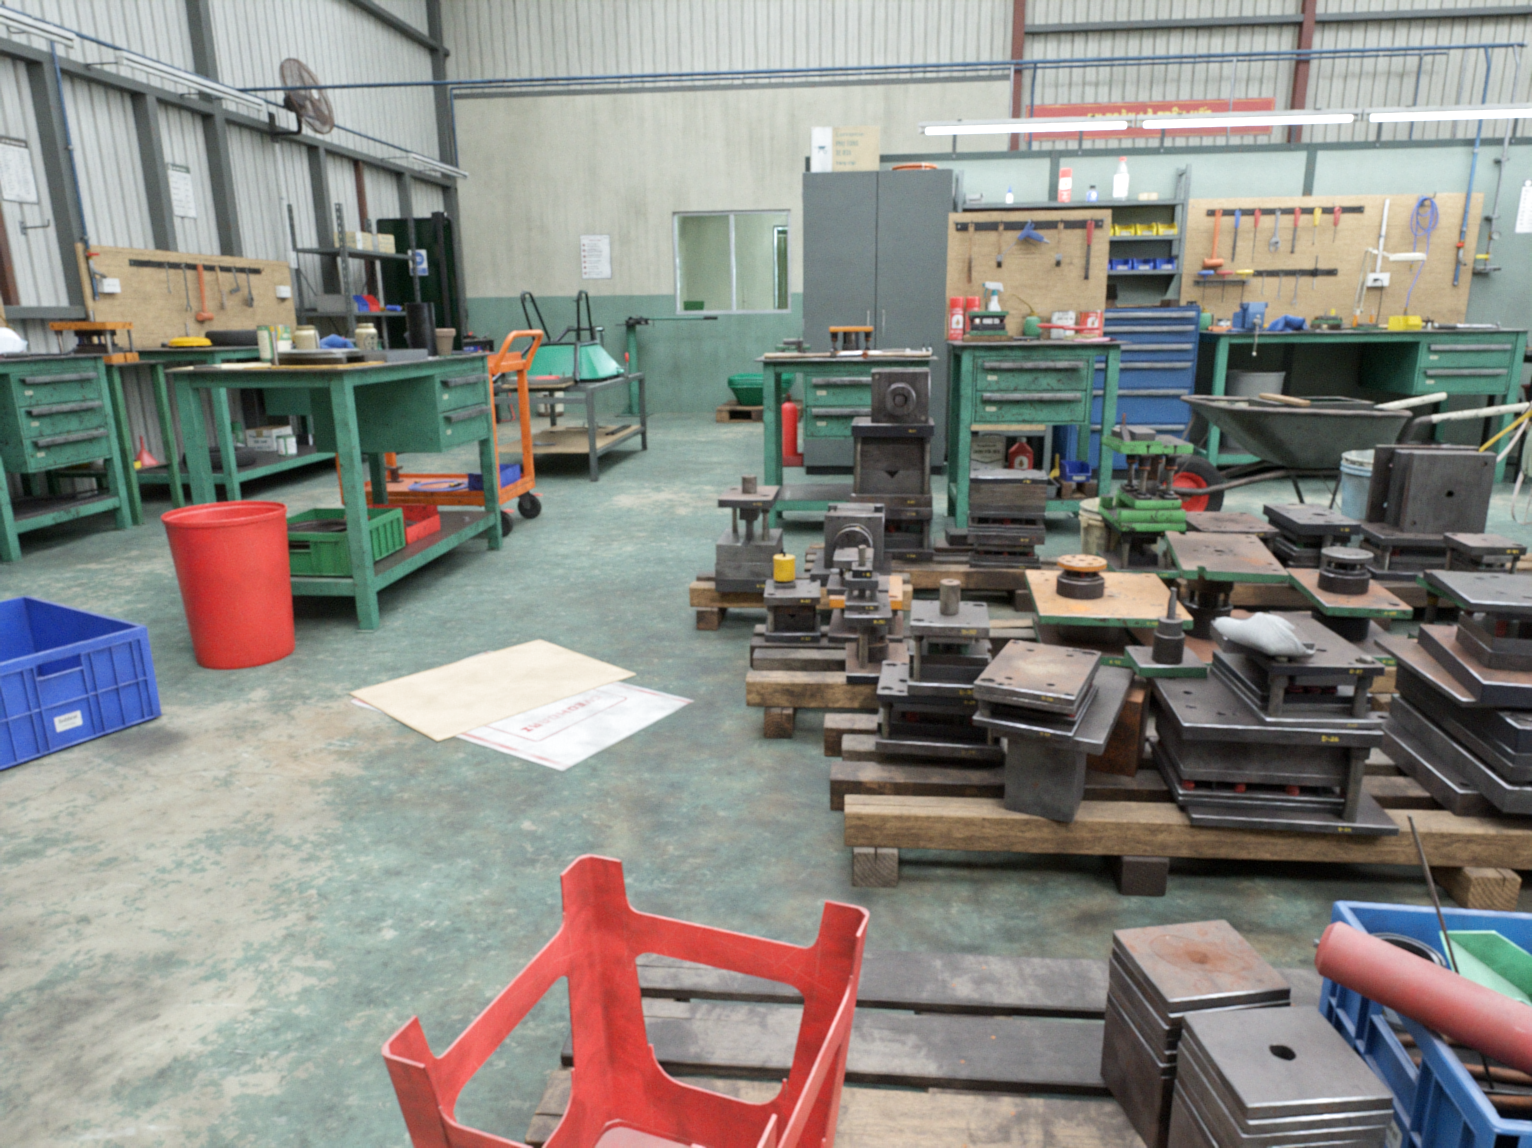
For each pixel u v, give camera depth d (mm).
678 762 2298
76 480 5410
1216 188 6105
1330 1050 932
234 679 2867
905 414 3474
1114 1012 1119
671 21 9706
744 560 3158
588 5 9748
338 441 3131
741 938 1005
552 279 10325
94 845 1967
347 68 8195
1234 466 6473
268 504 3111
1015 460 4811
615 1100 1086
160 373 5187
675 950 1034
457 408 3958
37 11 5120
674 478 6288
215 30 6537
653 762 2300
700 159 9900
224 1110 1303
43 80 5061
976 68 9428
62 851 1946
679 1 9659
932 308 5997
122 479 4908
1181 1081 988
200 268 6137
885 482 3546
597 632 3250
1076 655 1803
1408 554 3251
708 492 5778
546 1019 1464
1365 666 1606
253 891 1802
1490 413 4055
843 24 9571
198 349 5328
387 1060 773
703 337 10330
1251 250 6150
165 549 4513
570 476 6420
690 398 10500
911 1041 1219
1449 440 6344
